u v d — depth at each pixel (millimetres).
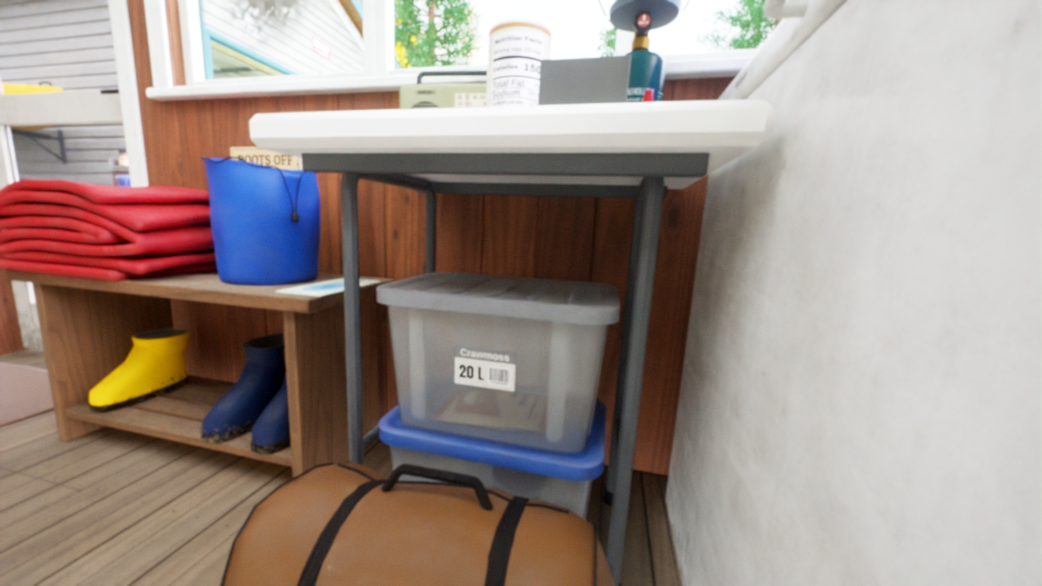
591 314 576
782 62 476
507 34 643
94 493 880
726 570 477
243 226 858
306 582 467
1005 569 164
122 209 877
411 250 1101
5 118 1514
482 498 538
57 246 898
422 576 443
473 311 618
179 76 1223
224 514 835
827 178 330
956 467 190
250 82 1184
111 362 1146
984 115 192
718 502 528
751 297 477
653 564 757
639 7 713
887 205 254
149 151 1272
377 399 1145
